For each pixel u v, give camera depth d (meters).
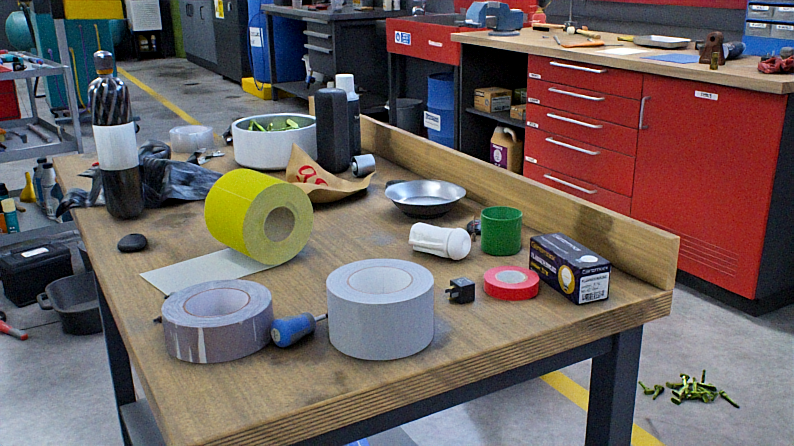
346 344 0.873
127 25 10.029
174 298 0.922
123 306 1.011
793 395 2.273
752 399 2.256
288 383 0.822
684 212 2.888
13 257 2.937
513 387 2.340
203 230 1.288
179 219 1.345
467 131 4.251
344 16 5.526
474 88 4.187
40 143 3.368
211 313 0.953
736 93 2.590
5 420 2.217
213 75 8.672
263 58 6.920
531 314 0.969
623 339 1.043
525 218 1.281
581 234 1.160
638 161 3.051
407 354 0.872
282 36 7.058
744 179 2.625
